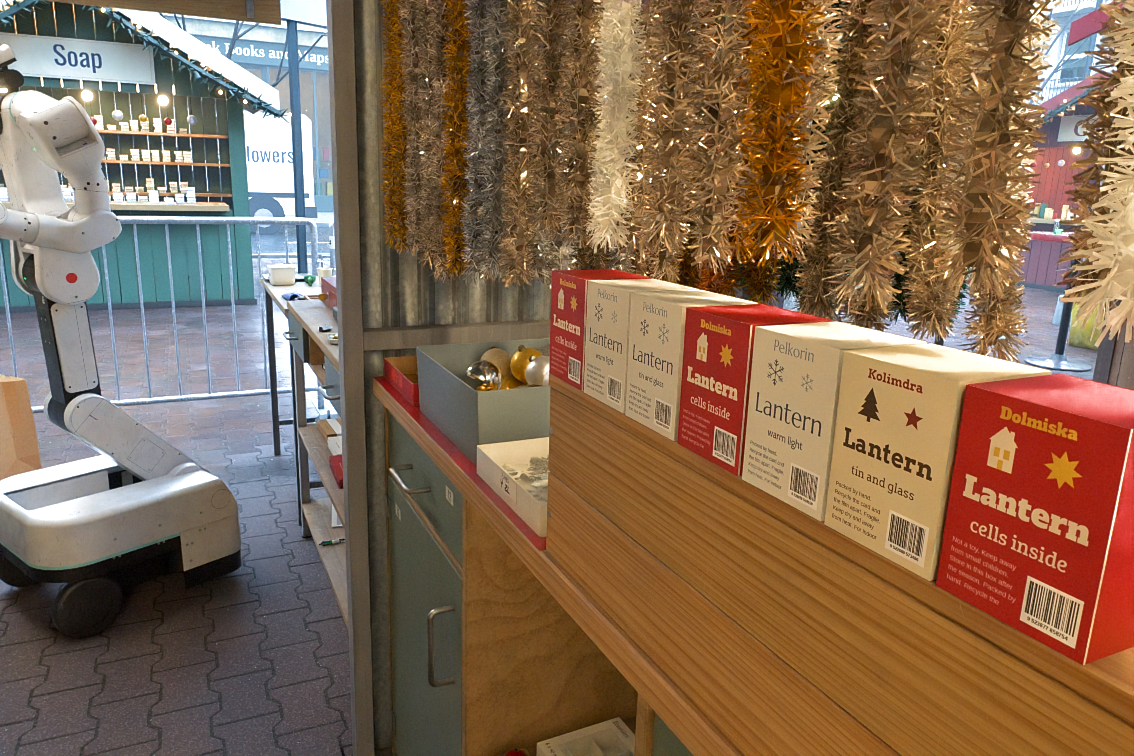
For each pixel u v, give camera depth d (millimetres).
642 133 759
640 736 744
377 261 1647
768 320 548
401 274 1675
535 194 851
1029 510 360
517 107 899
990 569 380
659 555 660
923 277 986
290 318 2791
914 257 985
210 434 4208
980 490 382
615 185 726
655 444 649
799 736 517
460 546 1238
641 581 690
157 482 2552
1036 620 361
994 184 376
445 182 1124
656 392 642
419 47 1202
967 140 380
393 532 1645
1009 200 383
